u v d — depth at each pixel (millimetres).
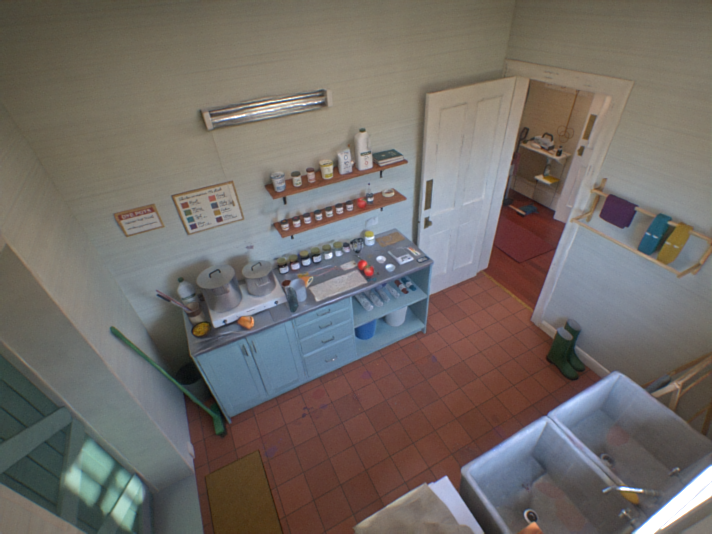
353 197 2932
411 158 2986
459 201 3303
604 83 2275
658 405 1894
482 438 2692
